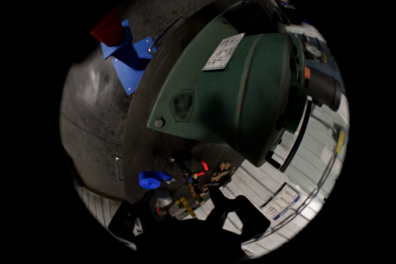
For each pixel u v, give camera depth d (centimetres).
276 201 29.0
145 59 63.5
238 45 7.8
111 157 73.7
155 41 16.6
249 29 11.9
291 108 8.5
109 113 61.4
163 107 14.8
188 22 11.2
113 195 80.6
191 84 15.8
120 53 20.1
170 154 22.4
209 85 11.6
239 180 58.0
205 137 23.2
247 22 10.0
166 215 36.4
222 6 10.5
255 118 6.8
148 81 13.6
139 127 15.8
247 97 7.1
